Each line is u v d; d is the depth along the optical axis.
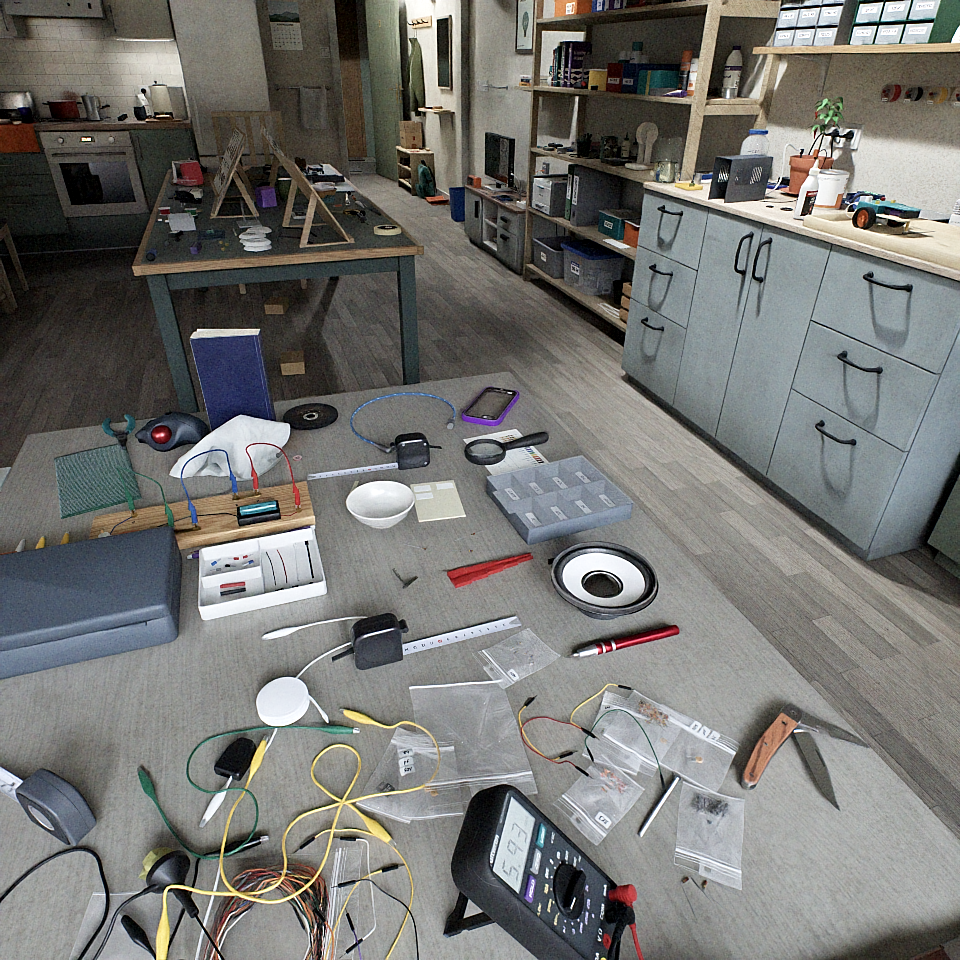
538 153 4.275
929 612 1.883
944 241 1.844
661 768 0.631
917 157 2.255
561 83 3.928
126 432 1.170
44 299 4.242
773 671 0.734
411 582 0.850
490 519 0.973
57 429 2.761
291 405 1.288
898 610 1.889
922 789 1.422
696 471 2.524
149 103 5.387
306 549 0.905
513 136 5.359
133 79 5.275
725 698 0.702
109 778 0.617
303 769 0.627
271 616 0.799
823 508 2.146
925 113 2.205
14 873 0.545
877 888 0.541
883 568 2.046
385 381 3.206
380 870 0.550
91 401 2.989
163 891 0.520
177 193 3.028
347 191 3.425
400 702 0.694
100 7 4.642
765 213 2.215
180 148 5.135
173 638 0.759
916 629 1.826
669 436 2.759
